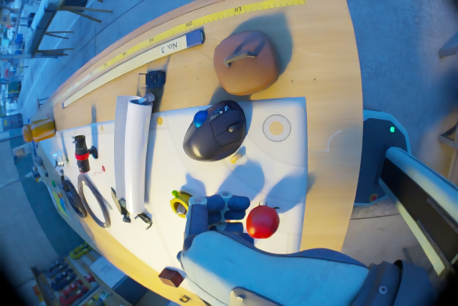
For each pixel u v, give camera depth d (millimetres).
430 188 293
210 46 286
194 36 285
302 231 300
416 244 779
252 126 292
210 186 350
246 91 253
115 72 379
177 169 372
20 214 1486
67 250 2195
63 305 1052
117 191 418
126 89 382
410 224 343
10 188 1411
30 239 1525
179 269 493
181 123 341
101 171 519
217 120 273
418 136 716
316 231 289
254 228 259
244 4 248
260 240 339
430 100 635
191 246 72
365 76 802
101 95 430
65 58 1960
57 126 665
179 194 377
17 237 1295
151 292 1785
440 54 520
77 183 681
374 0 644
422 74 629
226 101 284
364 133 674
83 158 439
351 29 199
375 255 950
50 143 803
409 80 682
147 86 355
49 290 1186
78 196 708
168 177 388
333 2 197
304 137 265
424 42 568
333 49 219
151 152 391
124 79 379
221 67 252
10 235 1181
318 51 228
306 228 296
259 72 234
